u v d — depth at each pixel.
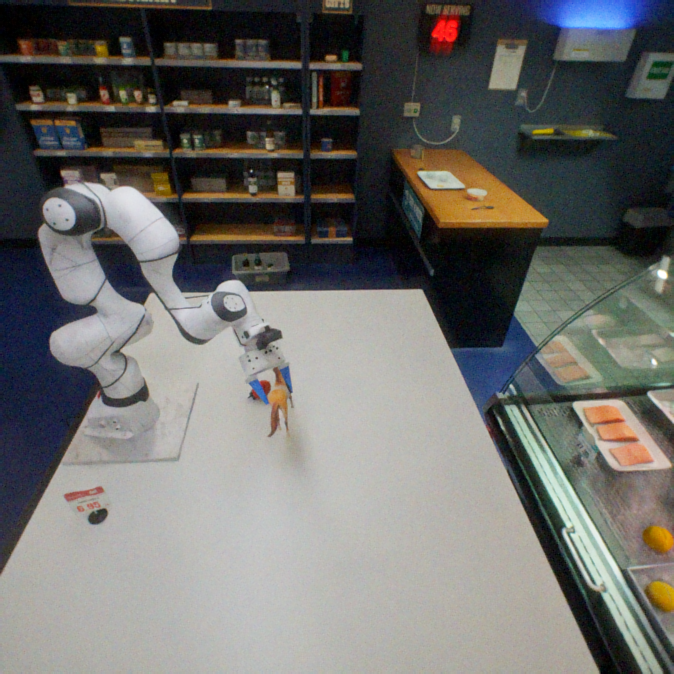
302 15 2.718
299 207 3.841
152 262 1.022
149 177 3.430
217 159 3.551
